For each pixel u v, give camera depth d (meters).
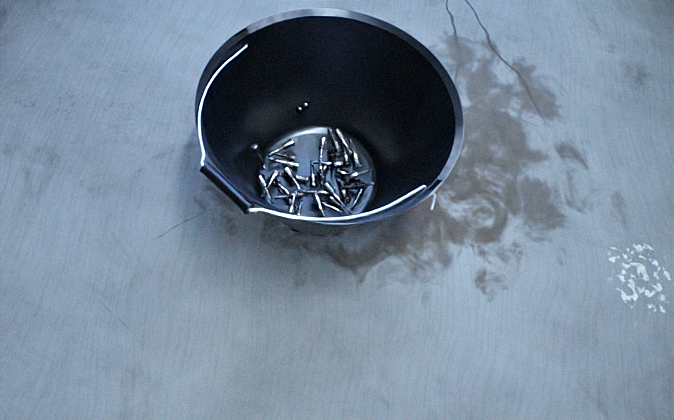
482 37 1.115
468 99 1.030
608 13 1.175
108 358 0.791
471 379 0.778
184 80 1.044
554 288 0.846
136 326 0.816
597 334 0.807
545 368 0.783
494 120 1.006
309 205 0.912
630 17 1.172
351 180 0.935
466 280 0.854
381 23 0.799
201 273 0.858
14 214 0.904
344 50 0.854
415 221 0.903
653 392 0.759
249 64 0.825
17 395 0.759
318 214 0.904
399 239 0.887
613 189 0.937
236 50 0.789
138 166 0.951
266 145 0.955
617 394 0.759
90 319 0.819
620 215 0.911
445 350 0.800
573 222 0.904
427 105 0.792
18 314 0.820
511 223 0.902
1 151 0.967
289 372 0.786
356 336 0.811
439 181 0.673
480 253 0.876
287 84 0.899
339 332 0.814
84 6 1.152
